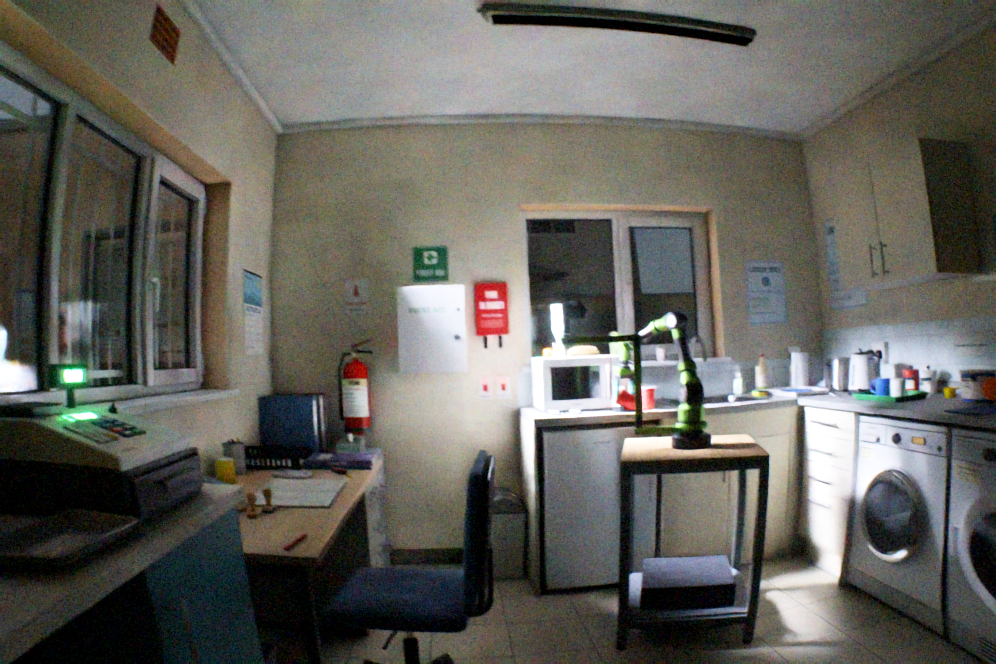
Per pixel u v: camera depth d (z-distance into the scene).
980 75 1.975
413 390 3.313
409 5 2.132
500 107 3.278
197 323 2.471
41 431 0.851
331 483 2.124
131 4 1.437
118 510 0.848
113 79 1.405
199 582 0.983
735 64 2.607
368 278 3.321
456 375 3.331
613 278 3.586
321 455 2.579
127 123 1.715
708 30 2.210
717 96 3.033
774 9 2.030
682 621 2.026
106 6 1.310
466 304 3.352
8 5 1.011
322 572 2.274
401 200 3.357
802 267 3.492
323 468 2.437
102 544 0.716
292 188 3.322
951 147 2.064
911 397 2.161
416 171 3.369
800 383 3.205
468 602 1.554
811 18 2.049
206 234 2.572
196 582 0.969
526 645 2.200
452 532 3.289
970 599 1.586
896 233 2.294
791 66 2.541
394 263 3.338
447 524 3.289
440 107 3.243
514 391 3.346
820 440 2.627
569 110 3.335
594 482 2.754
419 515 3.282
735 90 2.927
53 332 1.360
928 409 1.840
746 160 3.500
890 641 1.720
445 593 1.736
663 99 3.131
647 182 3.449
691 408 2.274
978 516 1.525
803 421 2.847
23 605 0.517
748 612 1.957
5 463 0.835
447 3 2.137
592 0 2.120
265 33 2.203
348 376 3.131
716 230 3.463
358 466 2.441
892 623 1.839
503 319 3.318
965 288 2.142
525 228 3.538
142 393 1.936
